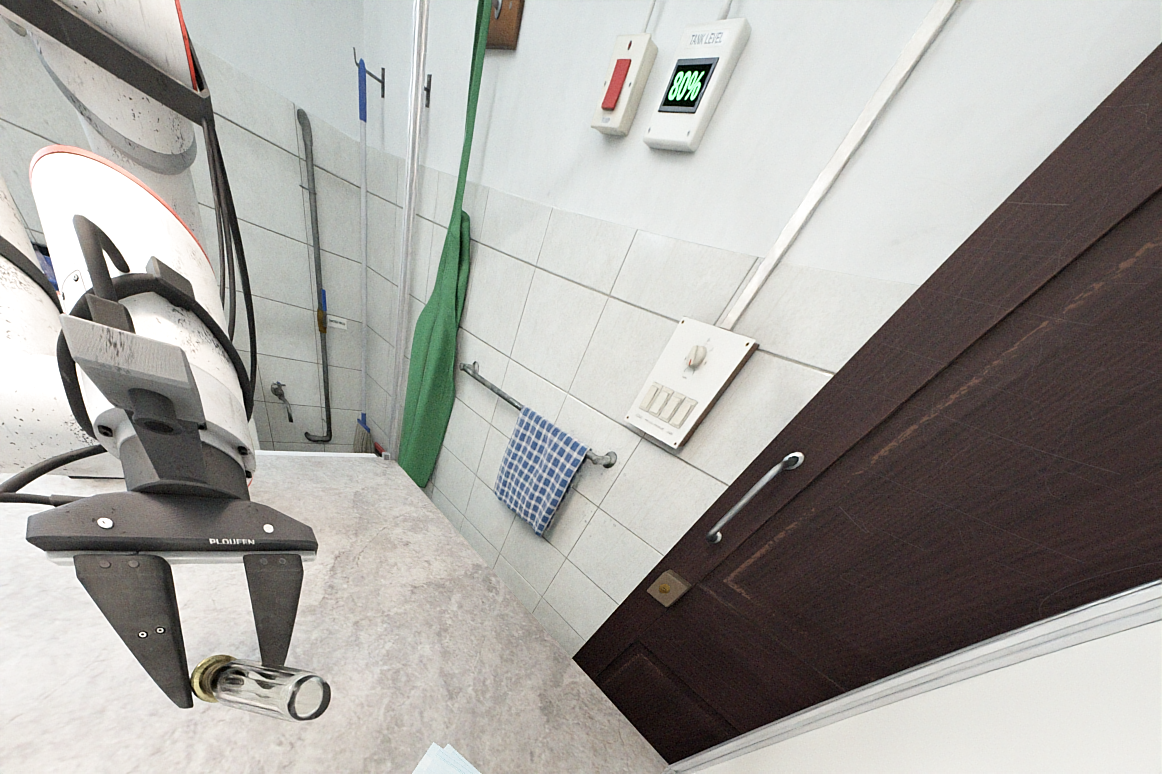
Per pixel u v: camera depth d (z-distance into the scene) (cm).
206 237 138.4
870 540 54.7
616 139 79.3
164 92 35.2
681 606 78.0
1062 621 28.4
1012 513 46.1
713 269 71.5
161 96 35.4
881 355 49.5
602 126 77.6
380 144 136.7
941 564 50.7
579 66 81.9
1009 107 49.7
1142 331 39.5
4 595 50.0
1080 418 42.2
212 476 20.6
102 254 14.8
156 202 21.0
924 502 50.3
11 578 51.8
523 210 98.6
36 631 47.8
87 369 14.1
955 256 44.6
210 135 37.4
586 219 86.8
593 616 117.1
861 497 54.1
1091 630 27.8
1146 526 41.5
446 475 161.5
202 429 20.5
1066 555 44.7
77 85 35.7
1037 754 20.4
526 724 57.6
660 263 77.6
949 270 45.0
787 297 65.0
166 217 21.2
